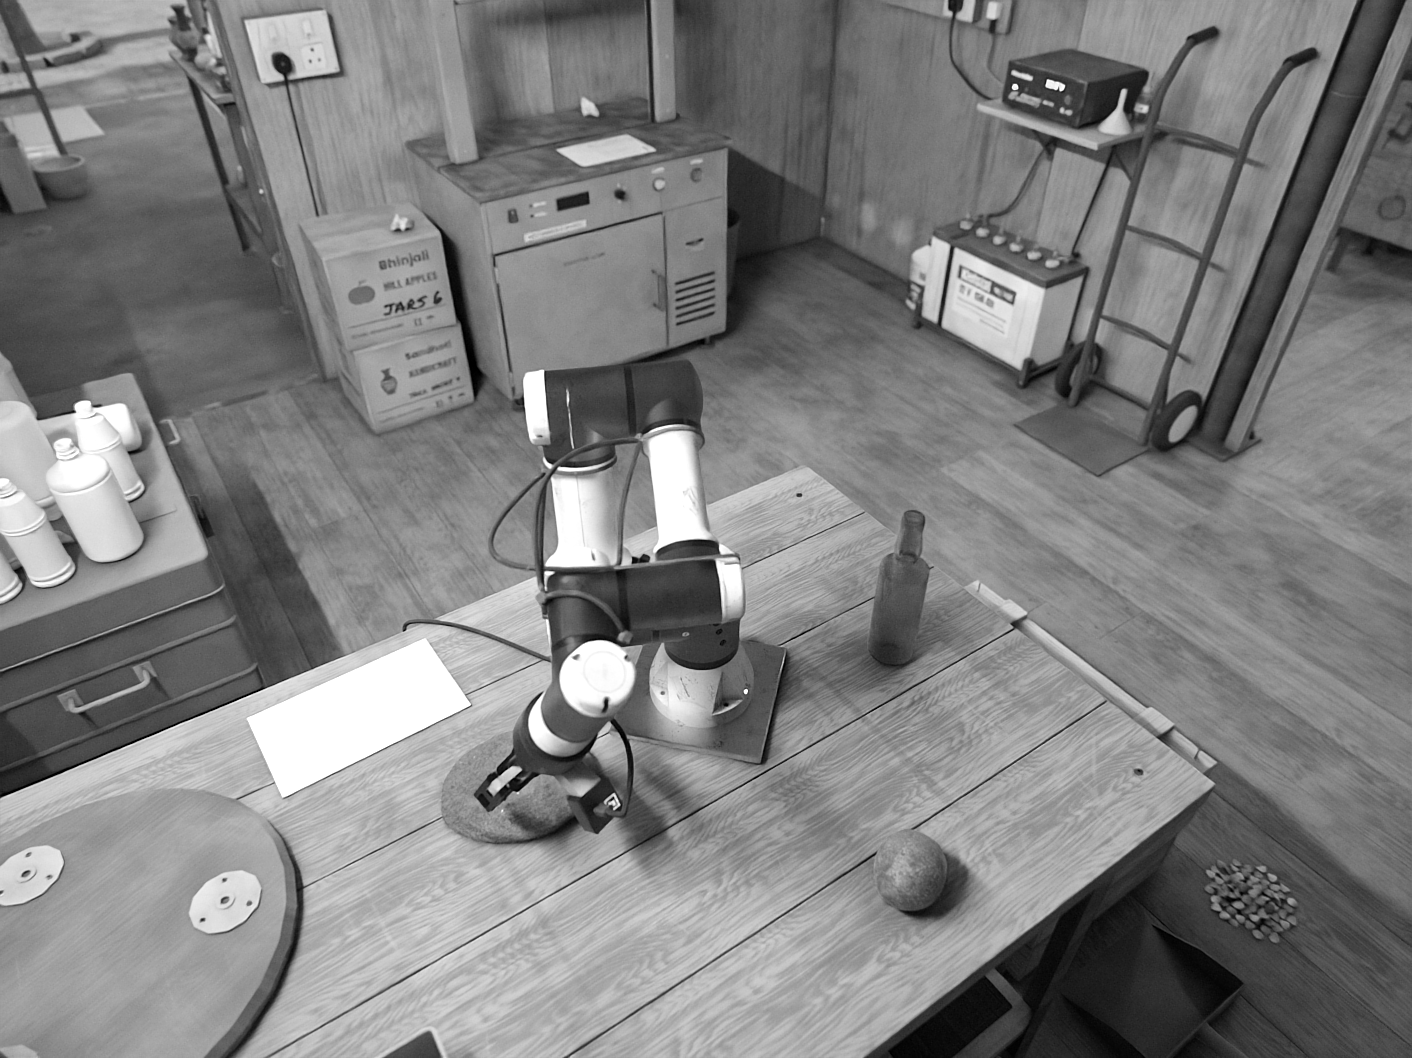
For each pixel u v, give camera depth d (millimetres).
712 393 3258
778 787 1097
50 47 6833
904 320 3651
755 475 2897
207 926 948
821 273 3972
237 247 4213
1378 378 3297
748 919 975
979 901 987
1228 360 2862
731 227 3595
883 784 1099
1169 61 2701
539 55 3154
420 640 1276
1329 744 2110
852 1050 876
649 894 997
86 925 953
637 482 2874
